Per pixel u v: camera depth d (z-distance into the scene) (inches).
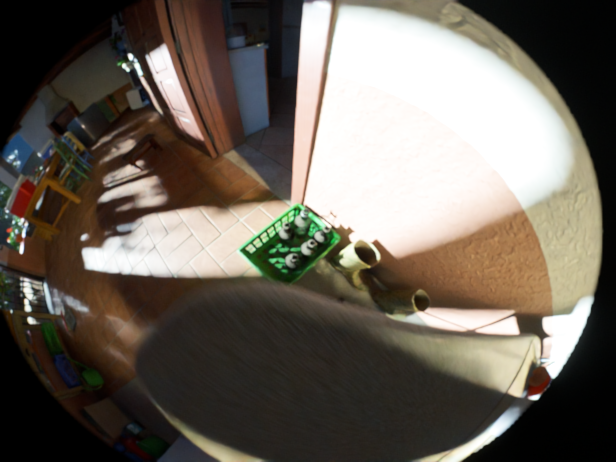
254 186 43.19
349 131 13.51
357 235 28.02
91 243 33.91
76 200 37.68
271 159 47.11
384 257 26.48
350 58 6.65
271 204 41.32
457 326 20.53
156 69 15.72
